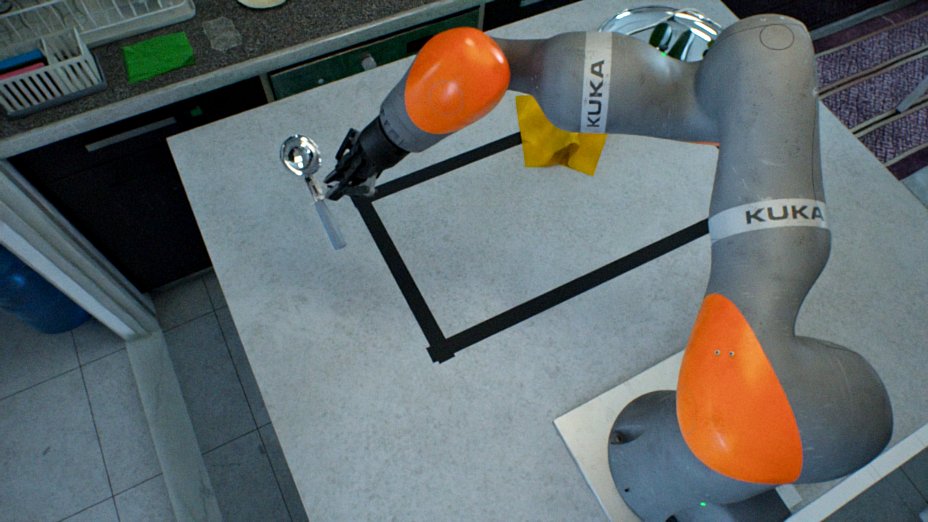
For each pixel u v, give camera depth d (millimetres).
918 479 1912
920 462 1938
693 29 1528
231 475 1809
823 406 618
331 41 1434
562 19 1527
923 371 1134
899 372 1131
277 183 1251
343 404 1047
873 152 2532
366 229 1212
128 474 1794
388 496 982
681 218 1265
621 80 758
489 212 1246
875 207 1307
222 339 2004
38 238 1406
